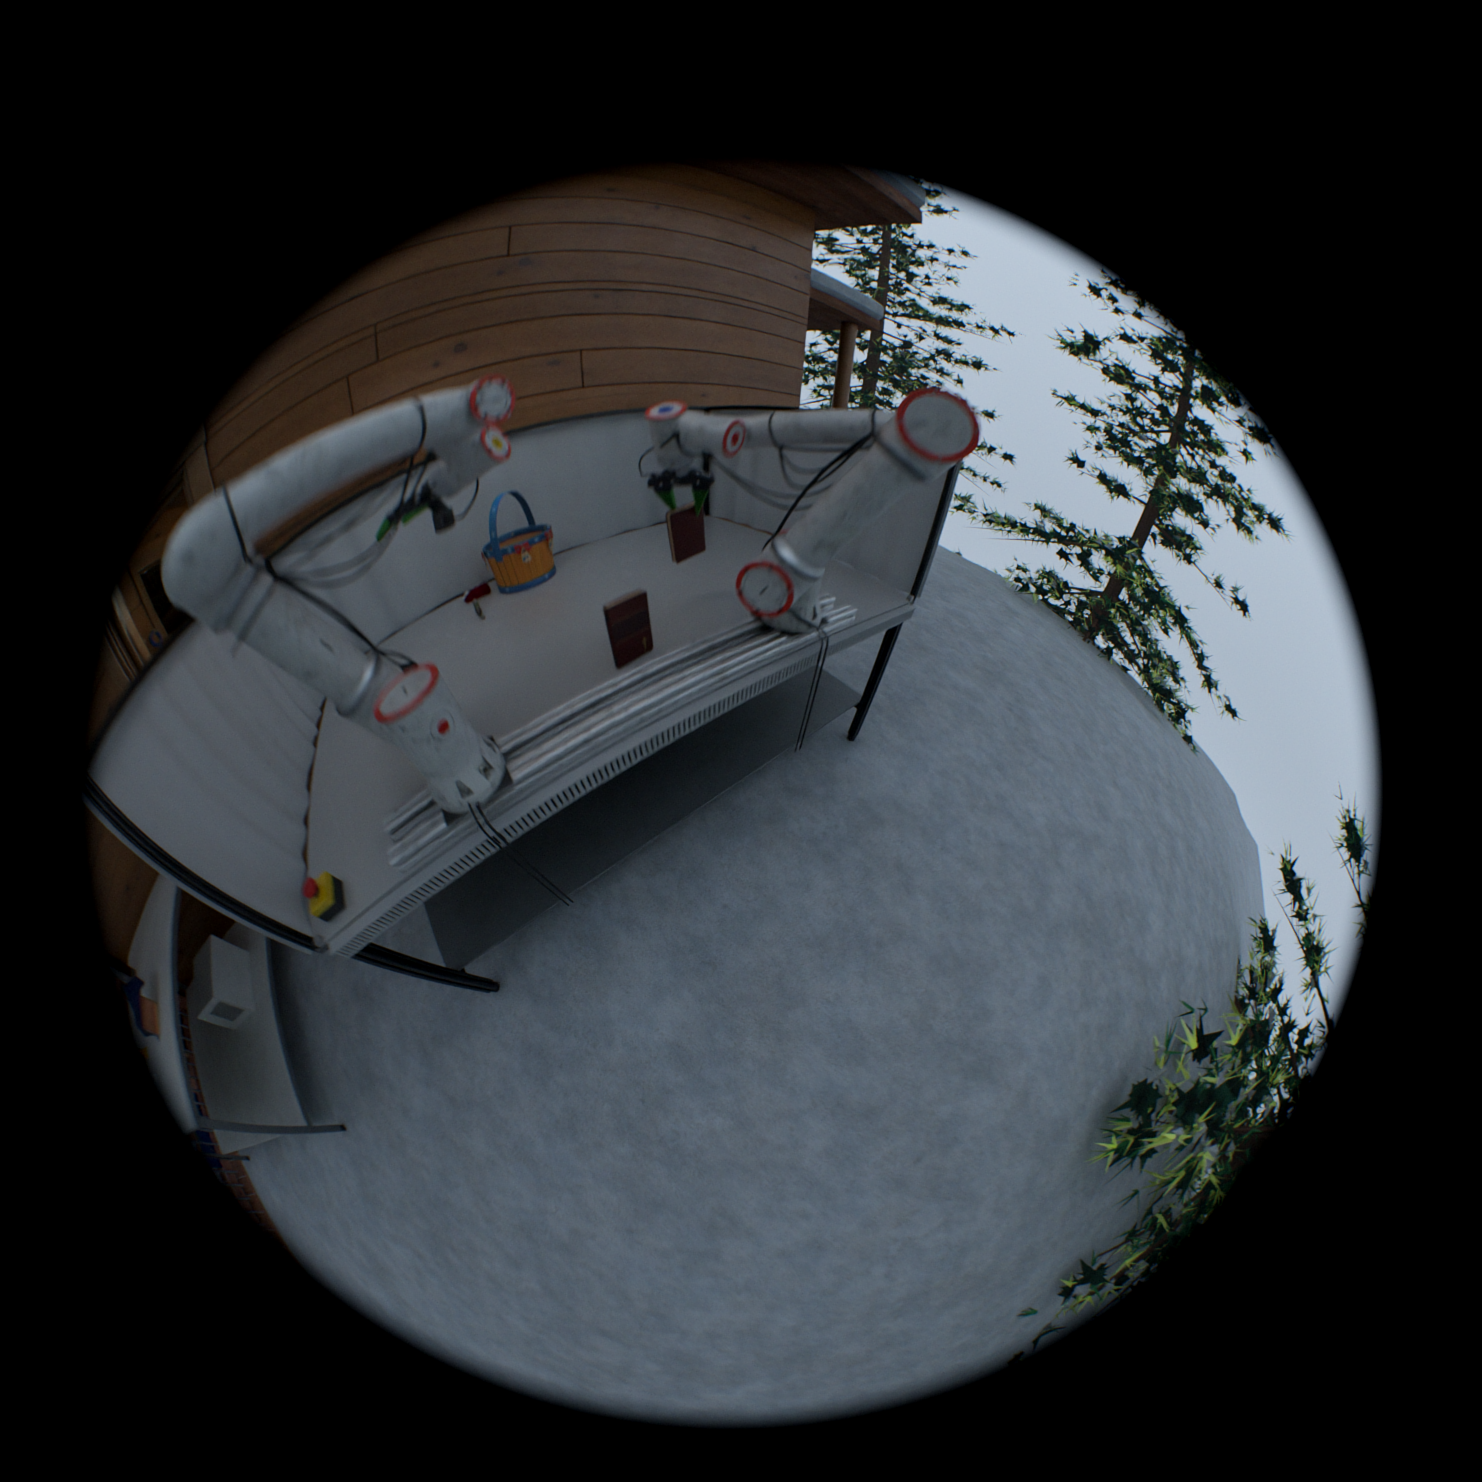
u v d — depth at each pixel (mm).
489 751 524
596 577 1079
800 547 532
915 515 874
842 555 1199
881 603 1026
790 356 990
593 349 627
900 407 269
